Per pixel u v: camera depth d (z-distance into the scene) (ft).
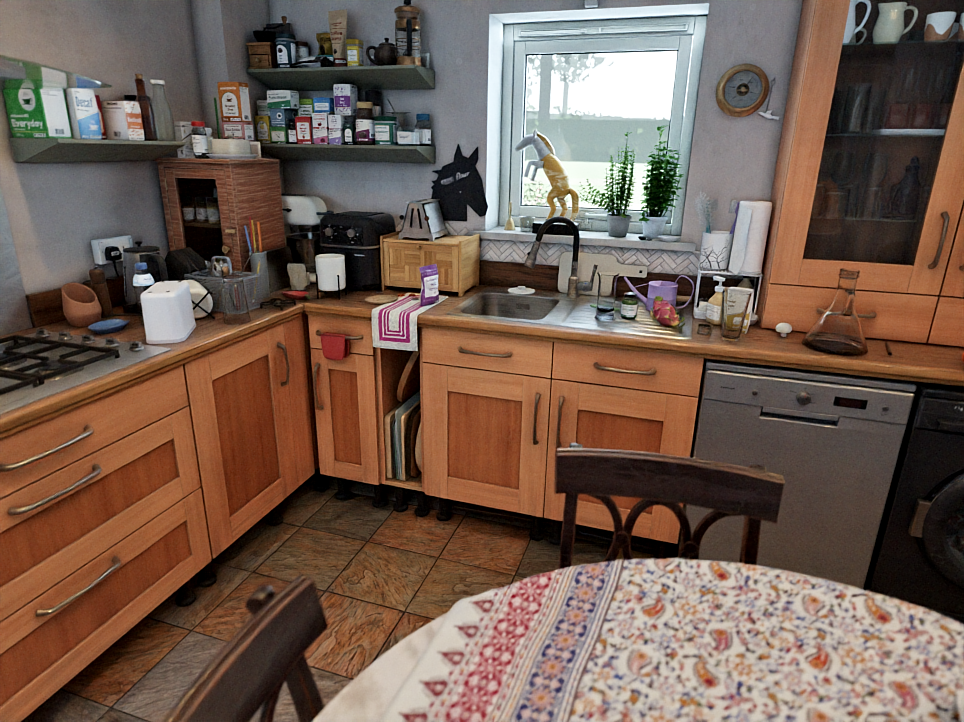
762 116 7.358
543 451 7.433
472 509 8.674
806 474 6.503
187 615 6.702
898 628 3.292
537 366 7.123
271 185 8.294
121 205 7.482
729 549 7.035
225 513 6.942
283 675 2.901
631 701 2.845
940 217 6.178
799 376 6.241
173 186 7.869
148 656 6.160
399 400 8.304
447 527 8.342
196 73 8.352
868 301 6.607
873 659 3.106
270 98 8.641
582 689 2.904
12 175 6.240
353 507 8.769
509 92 8.818
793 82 6.843
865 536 6.504
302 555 7.719
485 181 8.654
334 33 8.144
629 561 3.766
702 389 6.713
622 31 8.099
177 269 7.631
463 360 7.404
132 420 5.571
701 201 7.149
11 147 6.196
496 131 8.821
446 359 7.473
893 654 3.139
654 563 3.753
